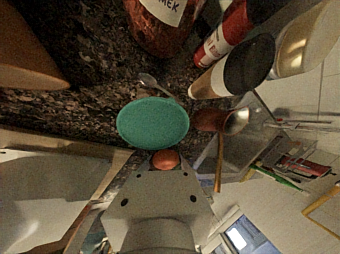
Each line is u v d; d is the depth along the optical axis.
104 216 0.057
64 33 0.088
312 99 0.202
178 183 0.086
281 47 0.081
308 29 0.067
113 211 0.060
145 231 0.051
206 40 0.108
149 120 0.083
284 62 0.086
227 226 0.963
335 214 0.533
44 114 0.107
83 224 1.130
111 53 0.106
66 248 0.852
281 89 0.204
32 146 0.108
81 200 0.090
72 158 0.125
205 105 0.196
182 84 0.155
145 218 0.058
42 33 0.083
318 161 0.651
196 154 0.266
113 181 0.192
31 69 0.061
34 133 0.105
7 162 0.096
